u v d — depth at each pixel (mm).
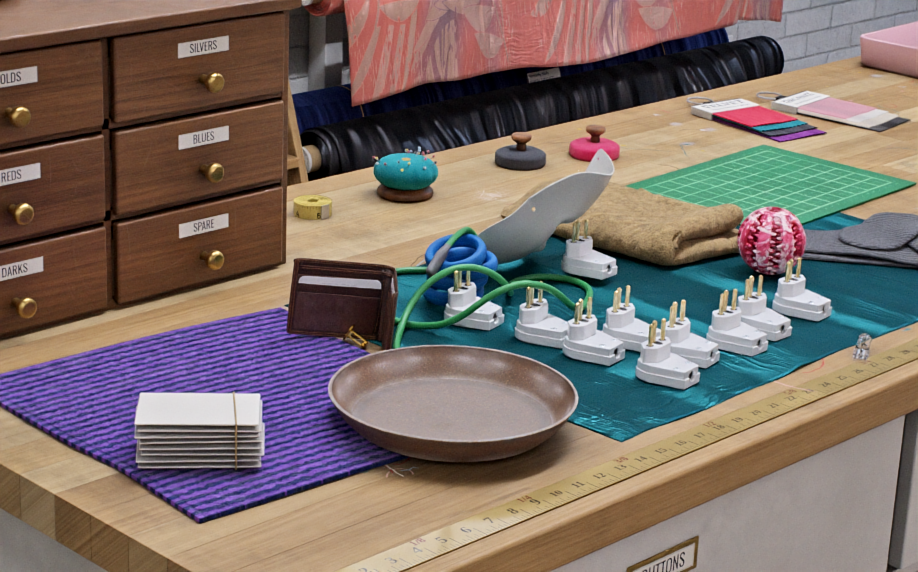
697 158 2544
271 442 1670
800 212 2334
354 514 1563
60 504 1572
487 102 4343
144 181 1935
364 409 1727
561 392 1743
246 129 2007
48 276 1886
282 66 2019
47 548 1679
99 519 1538
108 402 1735
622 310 1919
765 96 2858
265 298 2005
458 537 1534
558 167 2480
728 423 1760
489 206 2319
